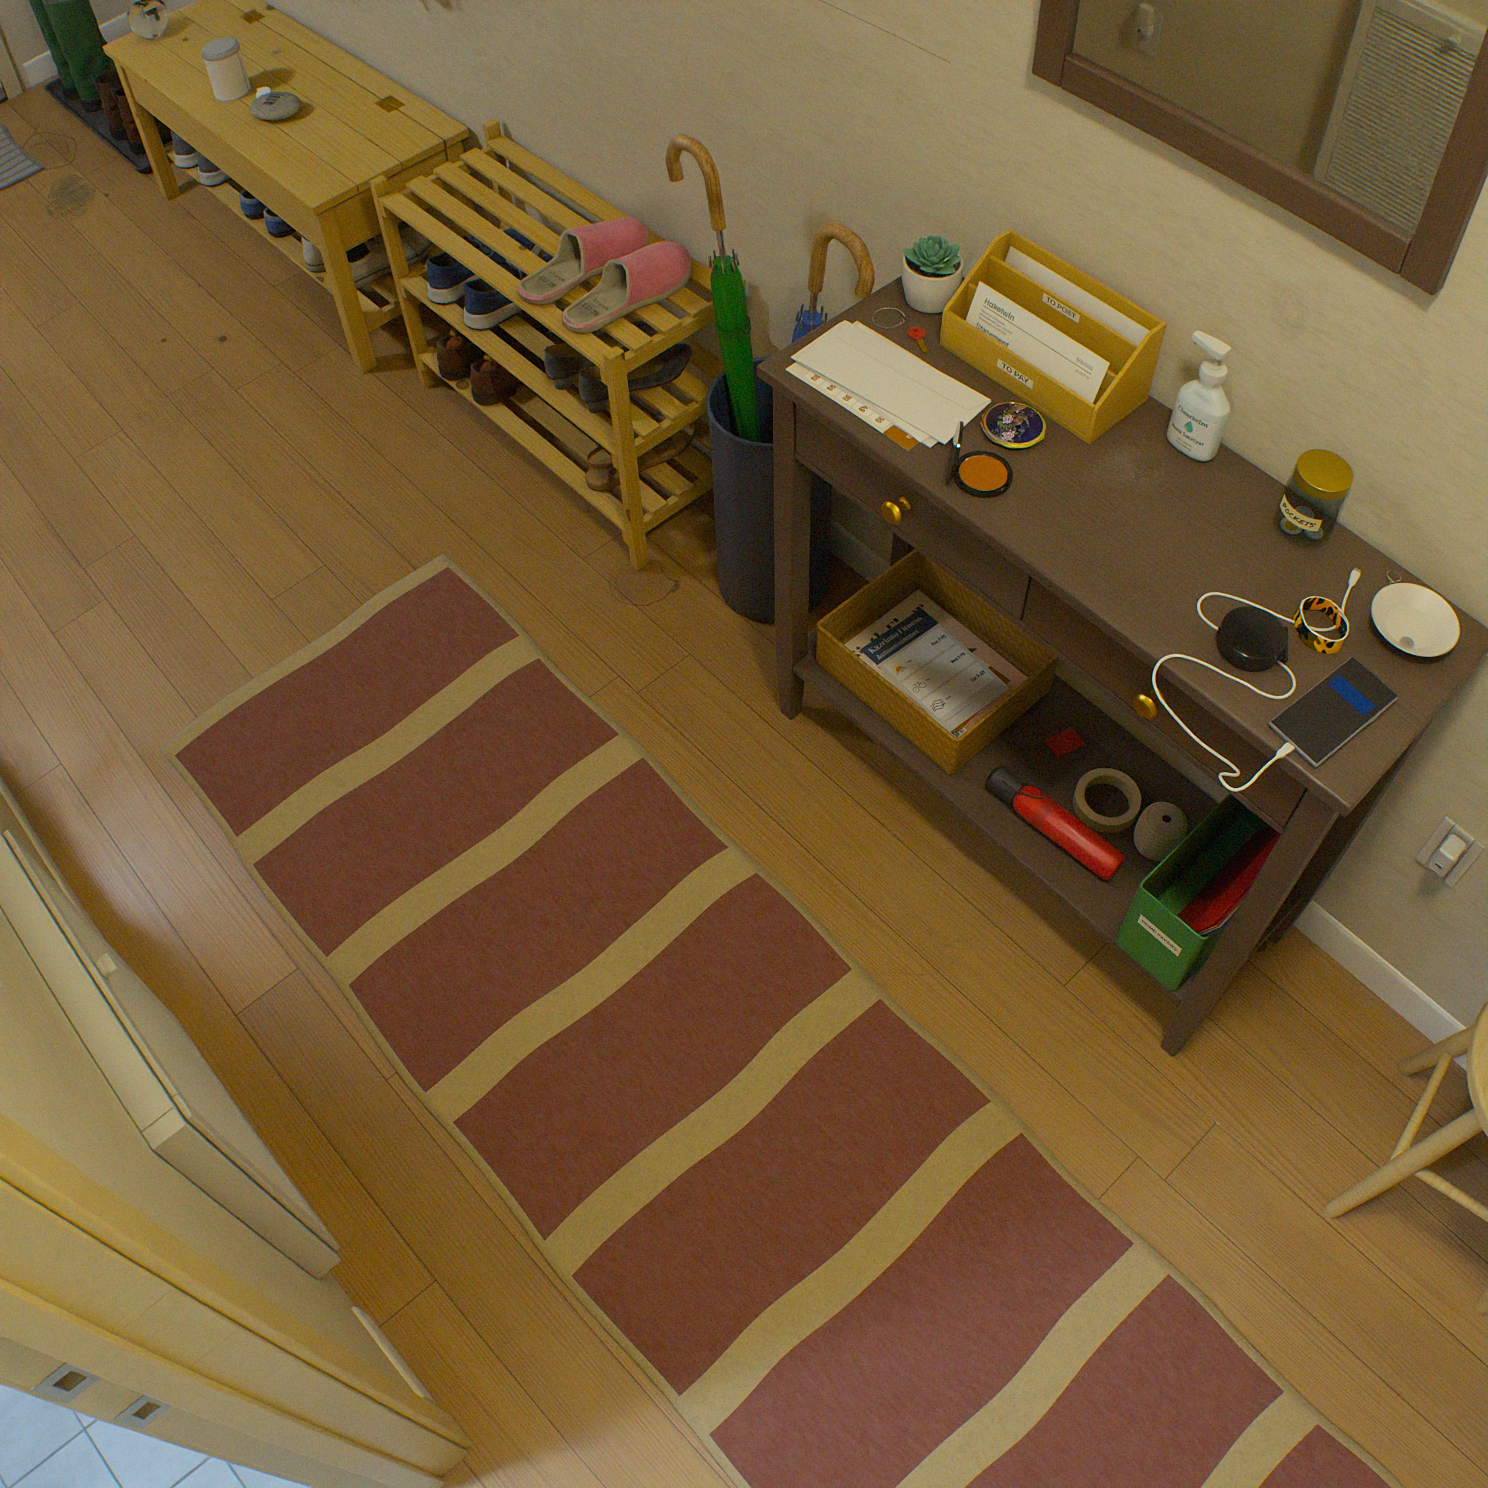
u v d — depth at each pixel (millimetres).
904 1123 2065
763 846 2342
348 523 2775
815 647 2357
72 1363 863
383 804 2399
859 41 1807
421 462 2864
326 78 2918
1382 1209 1964
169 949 2255
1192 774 2228
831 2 1798
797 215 2153
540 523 2758
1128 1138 2045
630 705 2508
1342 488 1554
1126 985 2184
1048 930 2242
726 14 1976
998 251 1787
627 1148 2055
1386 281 1414
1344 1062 2097
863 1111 2079
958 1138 2048
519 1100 2098
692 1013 2174
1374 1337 1859
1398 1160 1794
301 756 2459
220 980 2223
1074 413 1721
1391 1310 1879
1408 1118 2040
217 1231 1296
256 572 2710
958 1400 1840
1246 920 1733
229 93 2873
